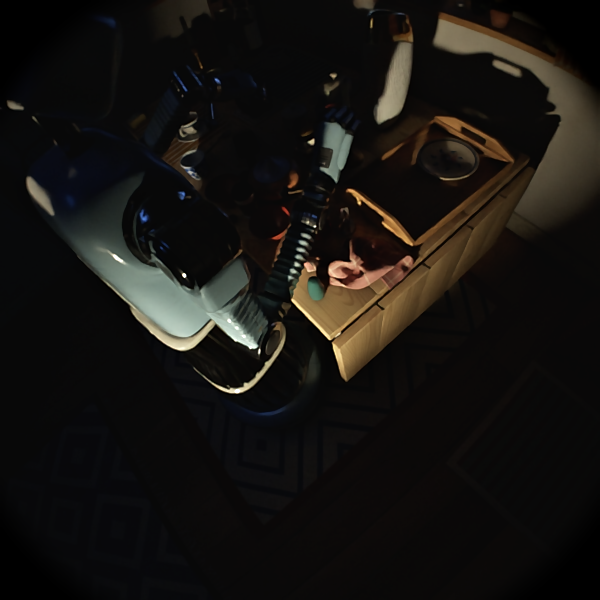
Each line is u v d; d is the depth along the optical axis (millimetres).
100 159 387
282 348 998
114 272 441
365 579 1149
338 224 933
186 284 400
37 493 1507
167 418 1570
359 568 1170
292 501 1315
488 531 1138
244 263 454
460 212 876
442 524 1183
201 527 1333
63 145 381
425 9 1163
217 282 427
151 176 409
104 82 321
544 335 1406
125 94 2018
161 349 1732
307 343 1345
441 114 1055
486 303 1516
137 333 1805
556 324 1414
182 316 588
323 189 688
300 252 694
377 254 854
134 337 1798
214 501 1371
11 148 1683
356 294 829
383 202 927
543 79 1027
